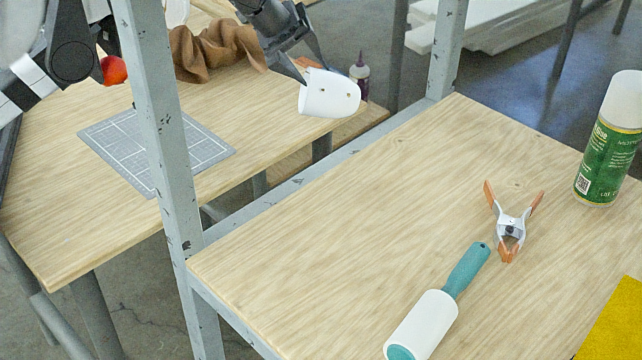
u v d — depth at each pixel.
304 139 1.076
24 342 1.692
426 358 0.701
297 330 0.772
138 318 1.752
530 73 2.752
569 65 2.804
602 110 0.862
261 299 0.808
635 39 2.989
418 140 1.068
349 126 2.050
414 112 1.155
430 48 2.568
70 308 1.779
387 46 2.940
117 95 1.178
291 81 1.215
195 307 0.934
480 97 2.607
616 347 0.709
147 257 1.927
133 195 0.963
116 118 1.115
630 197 0.957
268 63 0.991
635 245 0.880
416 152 1.043
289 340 0.761
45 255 0.869
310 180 1.008
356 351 0.749
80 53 0.777
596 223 0.914
